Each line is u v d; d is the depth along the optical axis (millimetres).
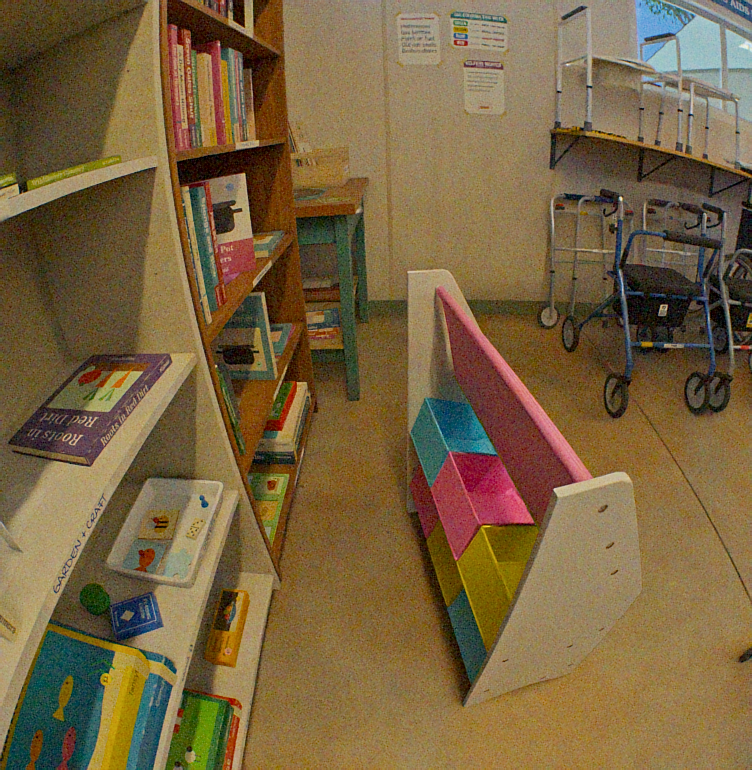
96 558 658
